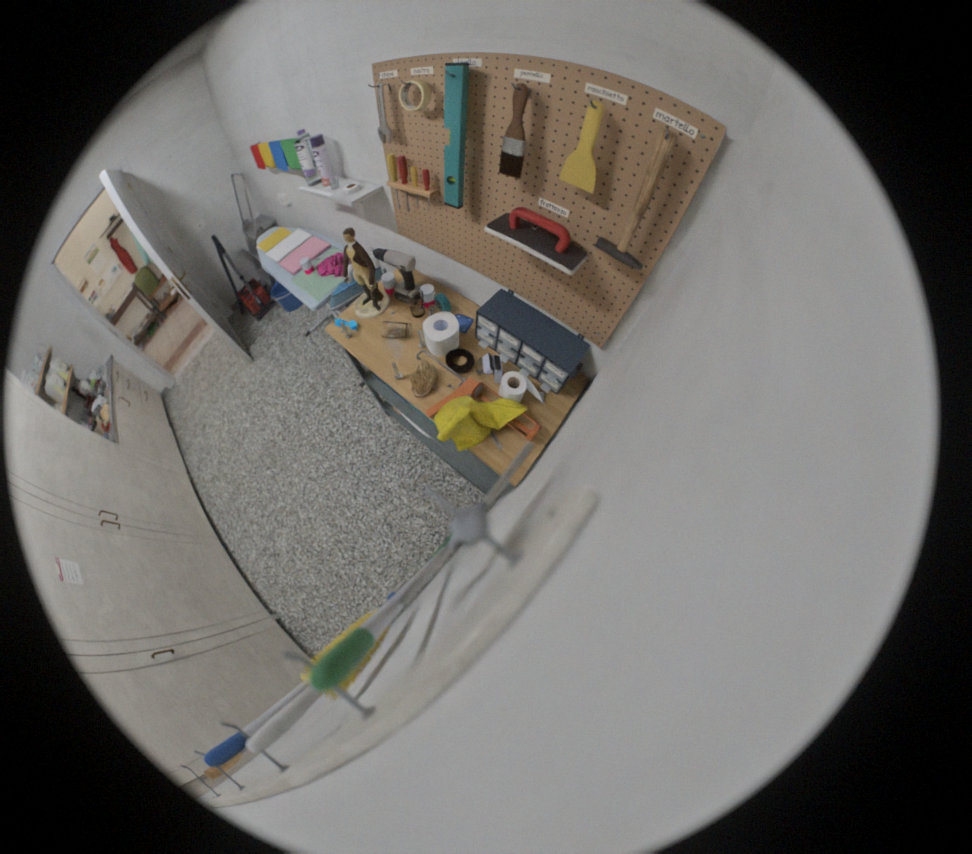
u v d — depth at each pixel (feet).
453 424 2.457
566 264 1.780
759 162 0.326
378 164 2.366
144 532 2.474
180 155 2.306
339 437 5.925
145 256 5.212
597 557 0.365
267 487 5.442
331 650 0.545
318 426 6.003
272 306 7.299
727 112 0.427
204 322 7.313
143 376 5.027
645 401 0.650
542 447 2.824
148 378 5.255
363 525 5.279
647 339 1.145
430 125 1.599
